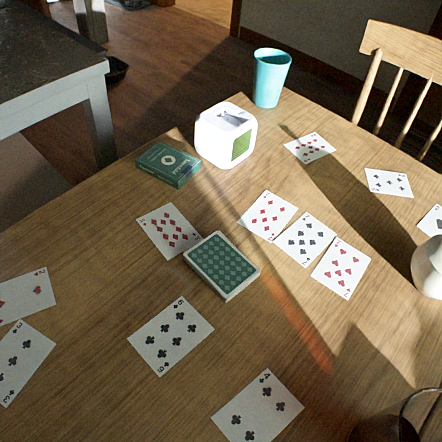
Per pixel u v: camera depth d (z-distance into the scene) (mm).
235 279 462
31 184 1230
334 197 599
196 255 480
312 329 444
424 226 577
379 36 805
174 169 579
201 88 2166
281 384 396
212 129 565
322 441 358
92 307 433
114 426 349
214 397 381
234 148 590
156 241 507
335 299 475
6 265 455
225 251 489
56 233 498
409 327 456
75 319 421
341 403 386
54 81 642
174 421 360
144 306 443
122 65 2182
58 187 1233
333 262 513
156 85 2146
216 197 573
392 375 411
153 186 575
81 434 340
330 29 2185
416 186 642
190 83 2193
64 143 1732
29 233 493
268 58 722
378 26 793
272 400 383
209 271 466
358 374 410
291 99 787
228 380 394
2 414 340
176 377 391
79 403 359
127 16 2853
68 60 696
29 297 430
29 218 510
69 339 404
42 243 485
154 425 355
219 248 491
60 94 679
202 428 358
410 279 506
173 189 575
